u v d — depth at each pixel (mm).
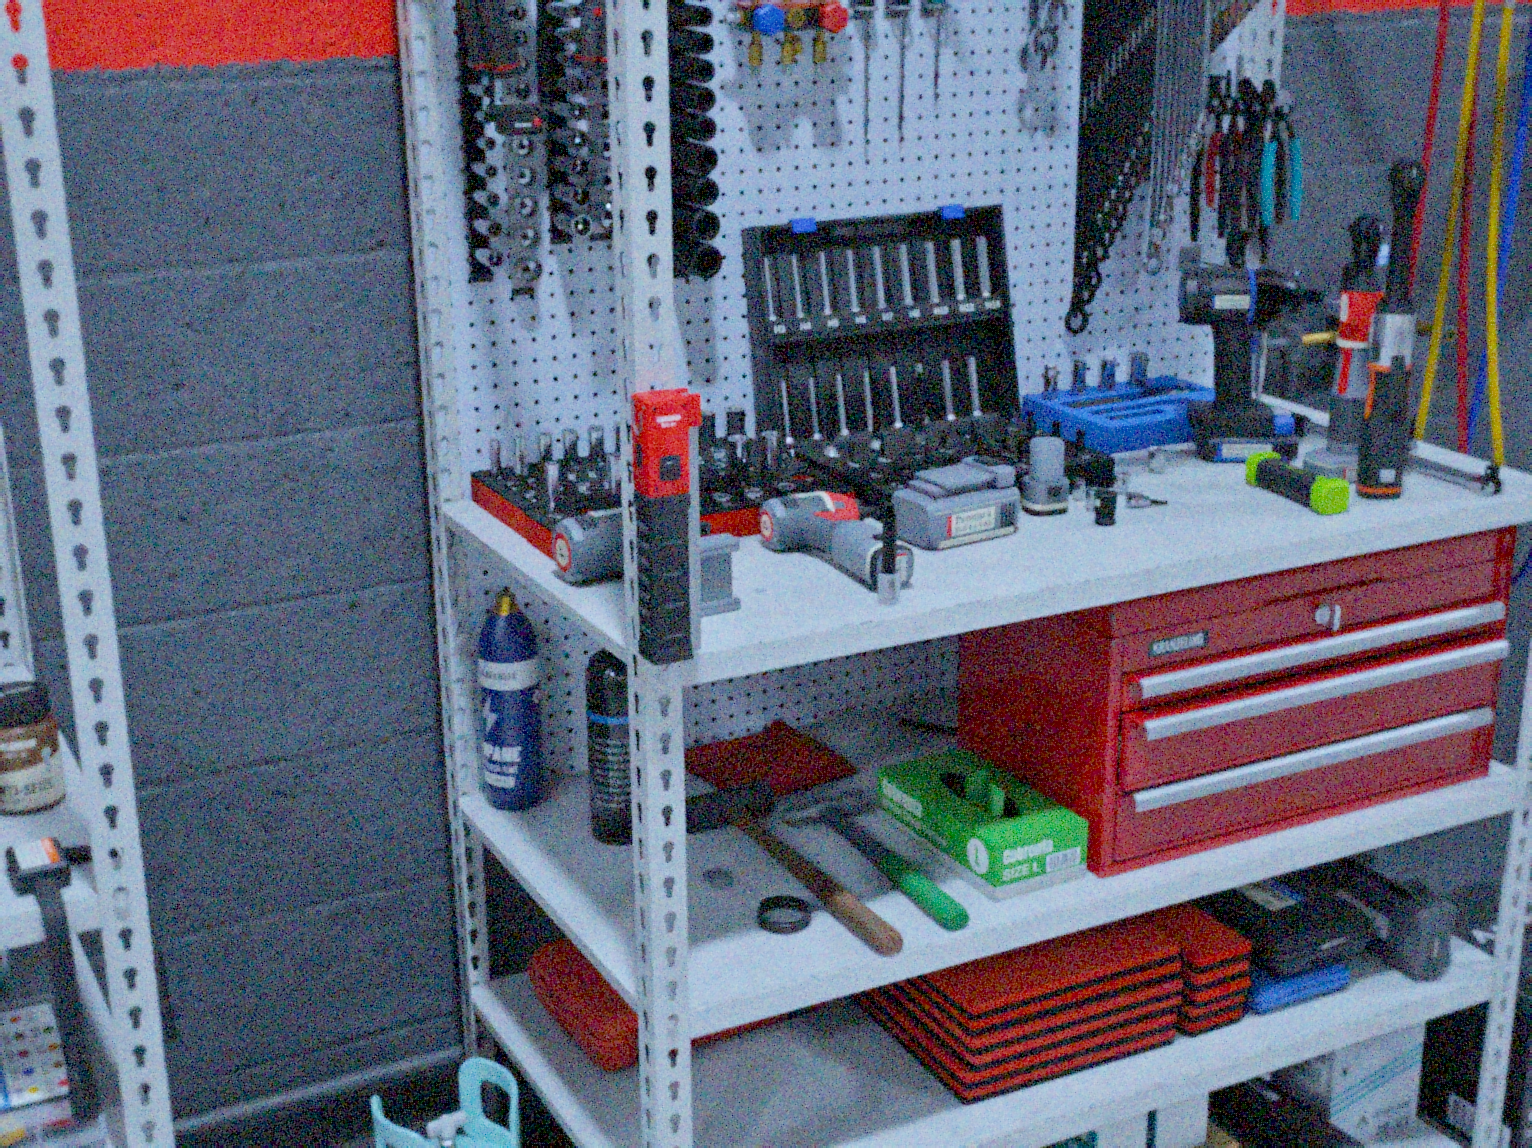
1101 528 2326
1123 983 2441
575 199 2371
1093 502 2378
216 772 2485
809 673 2767
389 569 2516
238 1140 2640
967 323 2683
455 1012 2737
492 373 2434
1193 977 2488
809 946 2195
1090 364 2841
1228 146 2730
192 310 2318
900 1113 2368
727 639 1993
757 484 2378
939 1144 2309
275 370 2381
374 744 2572
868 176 2595
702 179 2396
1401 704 2468
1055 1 2545
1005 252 2655
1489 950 2863
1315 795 2460
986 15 2610
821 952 2183
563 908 2282
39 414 1610
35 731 1878
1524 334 3315
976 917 2254
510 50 2106
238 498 2403
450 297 2379
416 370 2460
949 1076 2400
